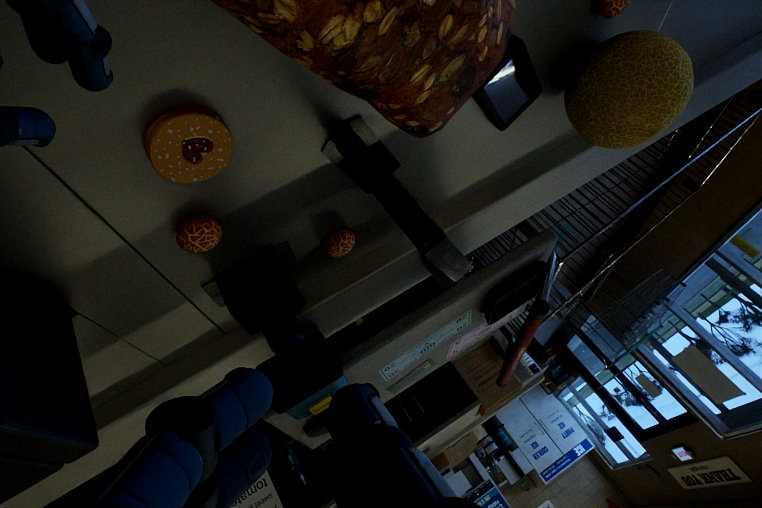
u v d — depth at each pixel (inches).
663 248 191.38
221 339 24.61
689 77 20.67
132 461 3.73
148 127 13.71
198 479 4.08
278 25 8.99
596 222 168.99
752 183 144.87
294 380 16.96
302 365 17.24
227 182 17.02
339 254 23.39
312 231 22.12
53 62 8.29
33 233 14.32
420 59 11.34
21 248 14.47
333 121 17.63
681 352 219.80
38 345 14.42
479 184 27.75
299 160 18.18
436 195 25.95
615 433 310.05
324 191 20.41
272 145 16.88
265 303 20.23
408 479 4.32
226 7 8.64
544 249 23.57
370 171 16.67
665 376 236.81
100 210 15.00
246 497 21.97
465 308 23.71
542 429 353.68
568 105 23.31
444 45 11.43
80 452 14.25
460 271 17.96
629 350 207.48
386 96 12.12
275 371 17.22
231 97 14.55
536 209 32.12
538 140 27.68
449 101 13.41
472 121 22.56
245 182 17.50
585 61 22.20
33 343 14.23
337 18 9.22
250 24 9.07
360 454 4.84
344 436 5.17
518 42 19.13
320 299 25.36
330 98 16.73
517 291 26.44
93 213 14.96
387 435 4.89
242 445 5.19
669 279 197.26
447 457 264.17
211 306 22.18
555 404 362.71
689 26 27.38
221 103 14.52
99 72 8.07
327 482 101.71
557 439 348.85
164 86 13.15
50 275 15.82
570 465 340.32
